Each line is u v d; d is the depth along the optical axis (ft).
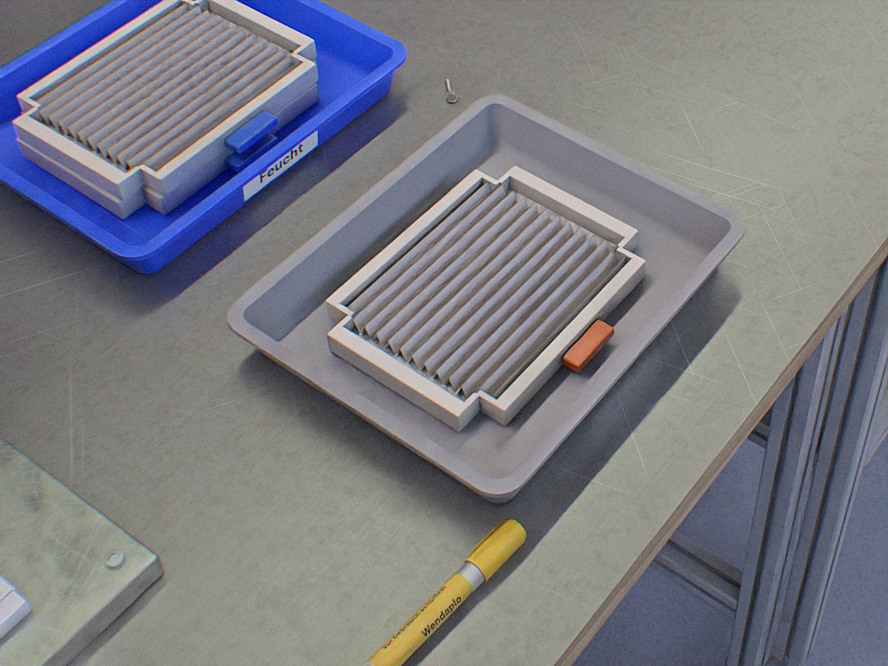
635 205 3.504
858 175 3.669
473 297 3.232
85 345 3.167
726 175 3.648
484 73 3.900
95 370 3.119
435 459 2.832
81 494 2.892
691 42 4.247
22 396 3.061
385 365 3.071
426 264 3.327
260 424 3.034
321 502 2.902
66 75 3.631
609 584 2.796
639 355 3.212
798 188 3.625
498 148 3.668
